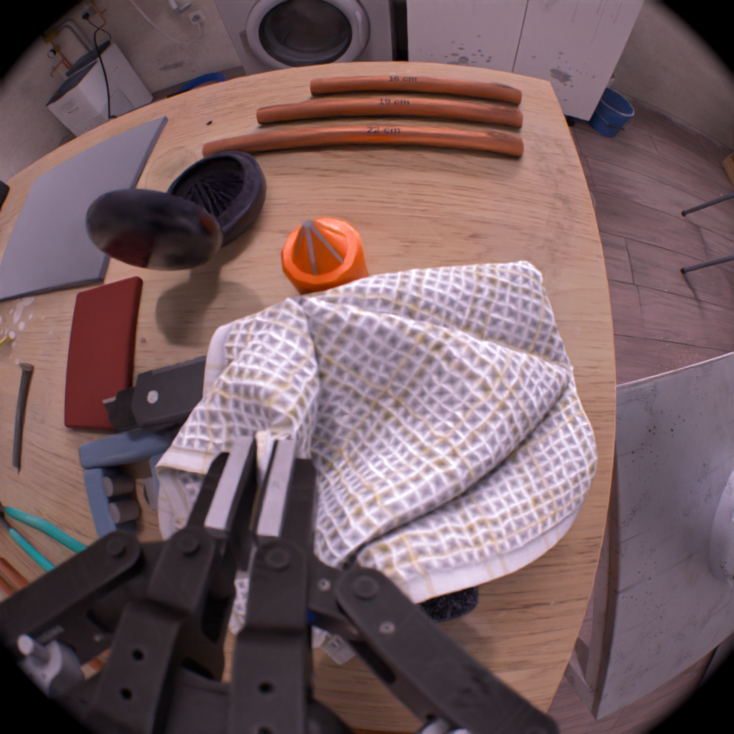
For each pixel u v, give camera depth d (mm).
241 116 223
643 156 1128
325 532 114
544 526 123
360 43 853
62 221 219
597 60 740
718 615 143
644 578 171
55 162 258
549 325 147
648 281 1020
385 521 109
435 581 98
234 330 146
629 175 1111
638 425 196
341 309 134
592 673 179
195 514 78
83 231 211
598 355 166
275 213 199
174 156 222
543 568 148
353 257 148
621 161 1127
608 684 151
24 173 274
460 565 105
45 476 182
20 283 214
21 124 940
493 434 124
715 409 188
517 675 134
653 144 1140
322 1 704
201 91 240
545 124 199
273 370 121
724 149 1117
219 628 63
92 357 184
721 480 176
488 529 119
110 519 149
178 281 196
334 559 104
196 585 56
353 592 61
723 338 942
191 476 135
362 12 755
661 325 986
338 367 140
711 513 171
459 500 129
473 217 187
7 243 234
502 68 934
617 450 195
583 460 132
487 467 124
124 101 1269
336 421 148
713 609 147
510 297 150
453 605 107
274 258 192
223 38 1217
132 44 1067
